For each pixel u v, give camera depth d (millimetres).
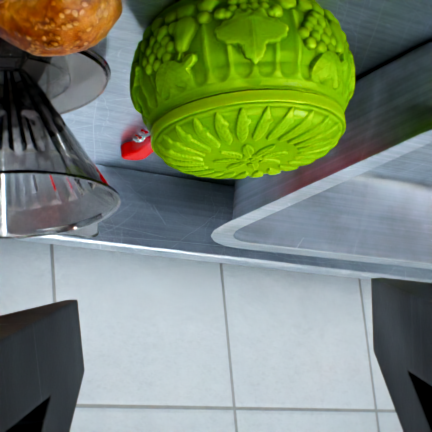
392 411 994
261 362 919
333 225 882
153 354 857
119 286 855
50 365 142
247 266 937
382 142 694
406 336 140
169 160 628
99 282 845
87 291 837
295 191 729
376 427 977
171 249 858
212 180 898
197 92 589
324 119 602
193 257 876
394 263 928
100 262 851
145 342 856
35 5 487
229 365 898
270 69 584
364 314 1005
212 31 588
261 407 907
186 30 590
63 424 147
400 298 141
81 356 158
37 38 494
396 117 688
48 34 490
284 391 925
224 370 894
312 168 742
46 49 499
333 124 611
